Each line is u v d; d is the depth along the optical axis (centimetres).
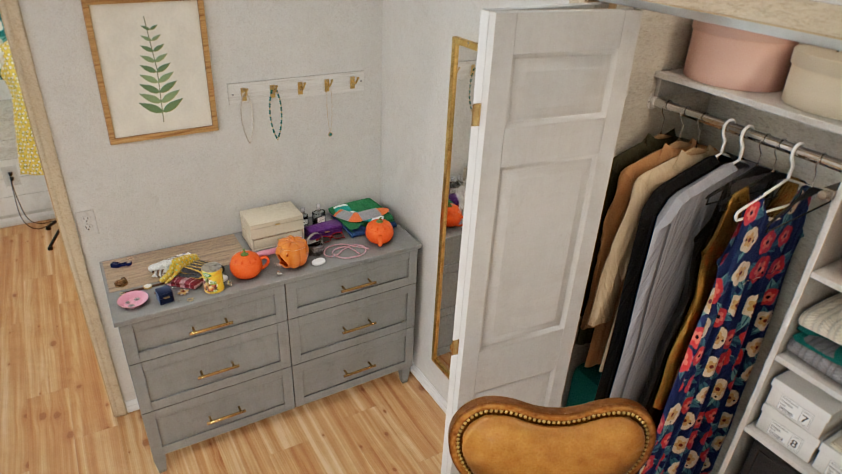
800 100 164.9
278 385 269.1
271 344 256.7
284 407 275.9
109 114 224.3
